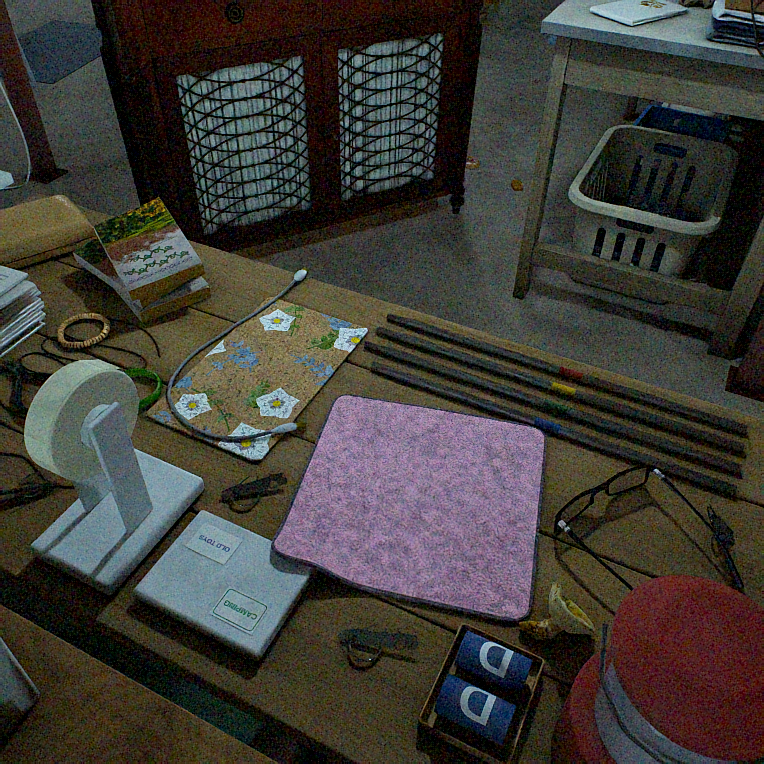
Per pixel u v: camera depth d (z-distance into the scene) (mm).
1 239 1061
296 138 2265
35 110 2758
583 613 675
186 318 1005
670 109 2864
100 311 1013
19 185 2882
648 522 761
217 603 665
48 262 1101
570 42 1820
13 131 3252
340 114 2303
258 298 1043
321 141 2308
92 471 652
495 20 4601
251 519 755
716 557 731
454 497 775
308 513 757
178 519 753
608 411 884
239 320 1004
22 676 507
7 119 3347
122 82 2130
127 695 538
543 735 599
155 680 1117
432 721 604
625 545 739
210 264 1105
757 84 1695
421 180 2626
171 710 530
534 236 2205
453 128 2534
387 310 1027
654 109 2892
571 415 869
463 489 783
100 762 503
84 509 728
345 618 674
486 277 2463
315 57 2127
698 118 2827
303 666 639
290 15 2017
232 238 2364
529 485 790
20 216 1108
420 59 2312
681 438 852
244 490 774
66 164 3024
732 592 471
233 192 2288
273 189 2336
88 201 2797
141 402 863
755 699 411
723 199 2219
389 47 2242
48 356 940
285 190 2372
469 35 2321
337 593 693
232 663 640
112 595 687
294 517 752
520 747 591
